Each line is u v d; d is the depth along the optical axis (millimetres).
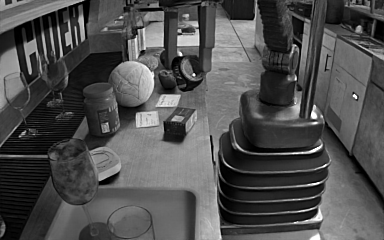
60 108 999
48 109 994
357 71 2107
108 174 668
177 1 525
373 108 1910
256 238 1435
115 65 1437
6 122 812
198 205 592
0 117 776
